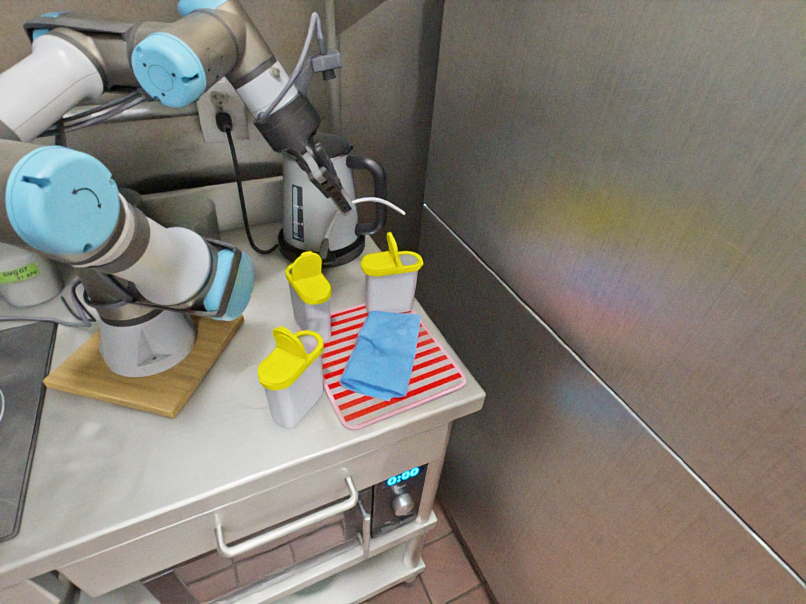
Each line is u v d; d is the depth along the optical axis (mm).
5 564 442
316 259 642
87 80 416
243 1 761
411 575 1136
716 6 366
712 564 495
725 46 367
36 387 603
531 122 597
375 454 624
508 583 995
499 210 709
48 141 765
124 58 415
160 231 424
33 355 646
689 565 524
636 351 525
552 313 649
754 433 419
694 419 474
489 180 715
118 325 575
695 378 462
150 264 414
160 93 417
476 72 680
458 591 1223
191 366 633
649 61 429
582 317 594
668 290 468
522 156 629
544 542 813
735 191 386
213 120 819
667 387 496
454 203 832
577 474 680
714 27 371
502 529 960
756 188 371
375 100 972
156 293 466
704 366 450
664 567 560
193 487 514
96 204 317
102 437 556
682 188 429
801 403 377
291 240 852
